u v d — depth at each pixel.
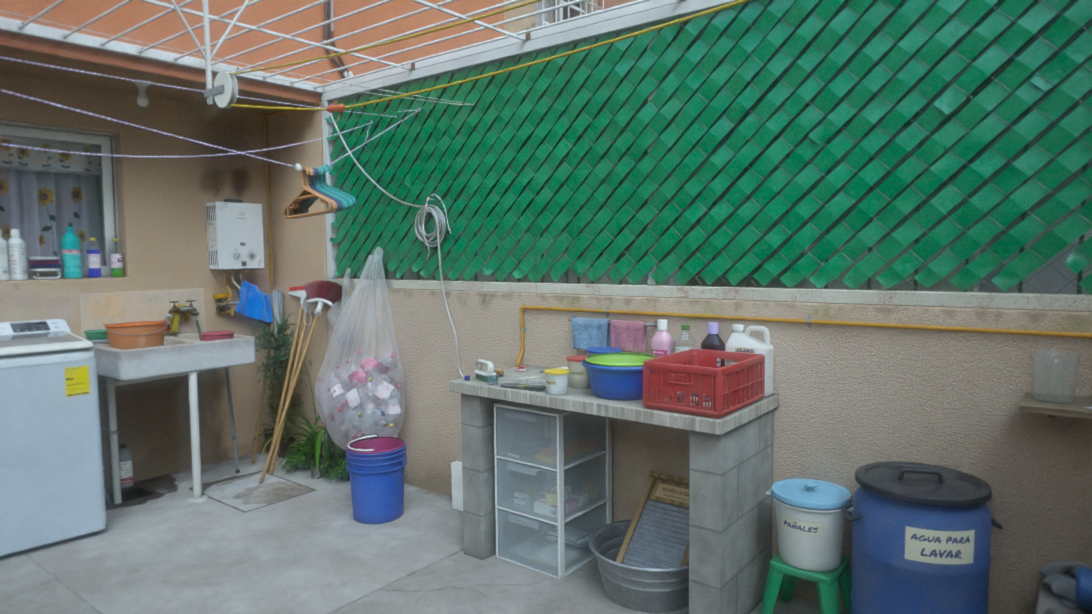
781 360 2.701
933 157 2.360
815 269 2.823
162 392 4.336
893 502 2.130
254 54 4.067
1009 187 2.235
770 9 2.657
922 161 2.385
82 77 3.766
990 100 2.250
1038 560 2.231
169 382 4.366
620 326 3.059
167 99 4.290
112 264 4.118
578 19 3.107
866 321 2.500
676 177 2.950
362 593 2.804
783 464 2.724
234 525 3.529
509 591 2.808
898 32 2.398
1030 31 2.169
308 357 4.688
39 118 3.777
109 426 3.949
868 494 2.220
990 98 2.250
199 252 4.480
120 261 4.136
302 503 3.833
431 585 2.866
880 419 2.494
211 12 3.862
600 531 2.927
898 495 2.098
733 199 2.802
